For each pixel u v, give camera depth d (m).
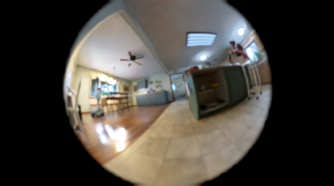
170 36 1.447
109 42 0.875
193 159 0.165
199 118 0.859
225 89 0.840
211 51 2.199
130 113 1.852
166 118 1.212
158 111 1.965
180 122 0.903
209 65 1.003
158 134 0.617
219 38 1.227
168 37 1.483
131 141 0.411
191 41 1.604
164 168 0.118
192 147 0.302
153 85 4.469
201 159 0.138
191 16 0.676
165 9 0.511
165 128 0.772
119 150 0.202
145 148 0.338
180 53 2.446
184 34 1.372
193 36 1.360
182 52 2.378
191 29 1.142
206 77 1.316
